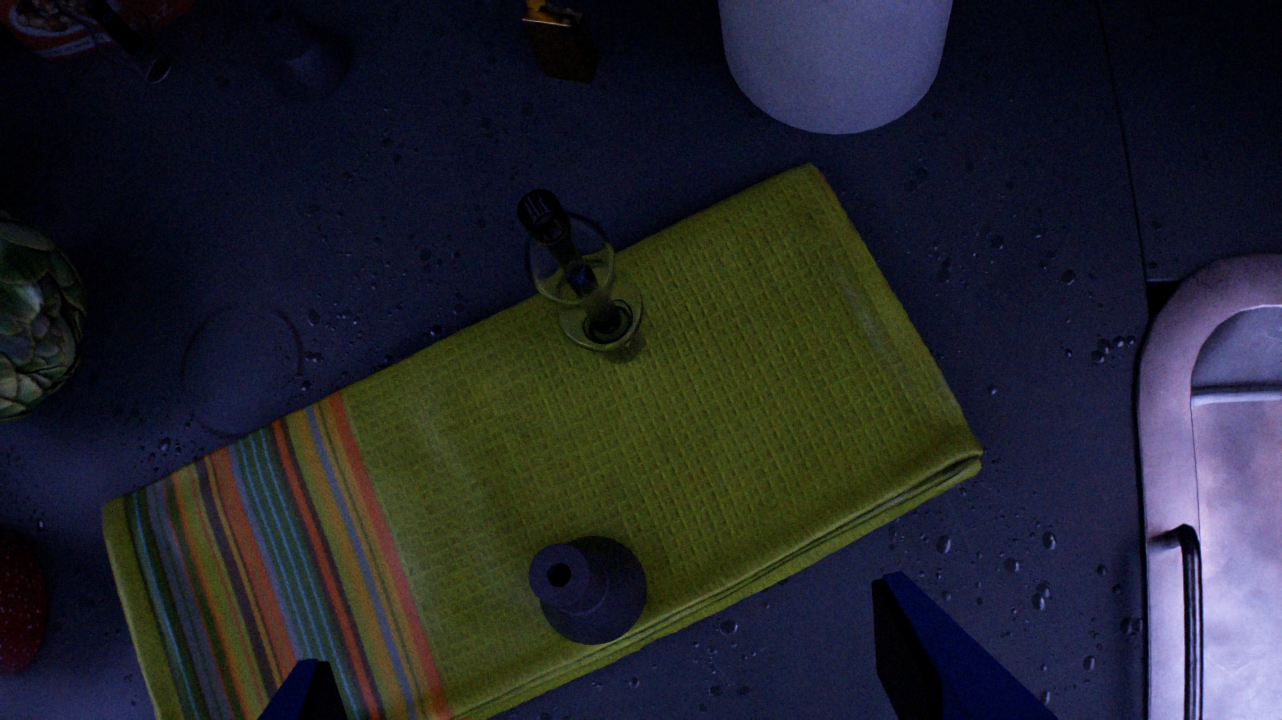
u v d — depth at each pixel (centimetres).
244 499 44.4
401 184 49.1
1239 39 45.6
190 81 52.7
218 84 52.4
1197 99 45.1
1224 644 48.4
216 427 47.0
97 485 47.1
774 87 44.5
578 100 49.0
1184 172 44.2
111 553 43.4
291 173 50.1
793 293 43.7
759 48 42.3
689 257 44.5
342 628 42.5
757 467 42.0
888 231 45.3
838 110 44.5
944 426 40.8
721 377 43.3
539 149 48.6
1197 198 43.8
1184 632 35.7
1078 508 41.0
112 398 48.2
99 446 47.6
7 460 48.2
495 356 44.6
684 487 42.2
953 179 45.6
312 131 50.6
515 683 40.1
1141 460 40.8
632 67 49.1
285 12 46.8
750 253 44.3
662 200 47.1
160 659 42.0
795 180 44.8
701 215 45.1
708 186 47.0
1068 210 44.5
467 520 43.0
